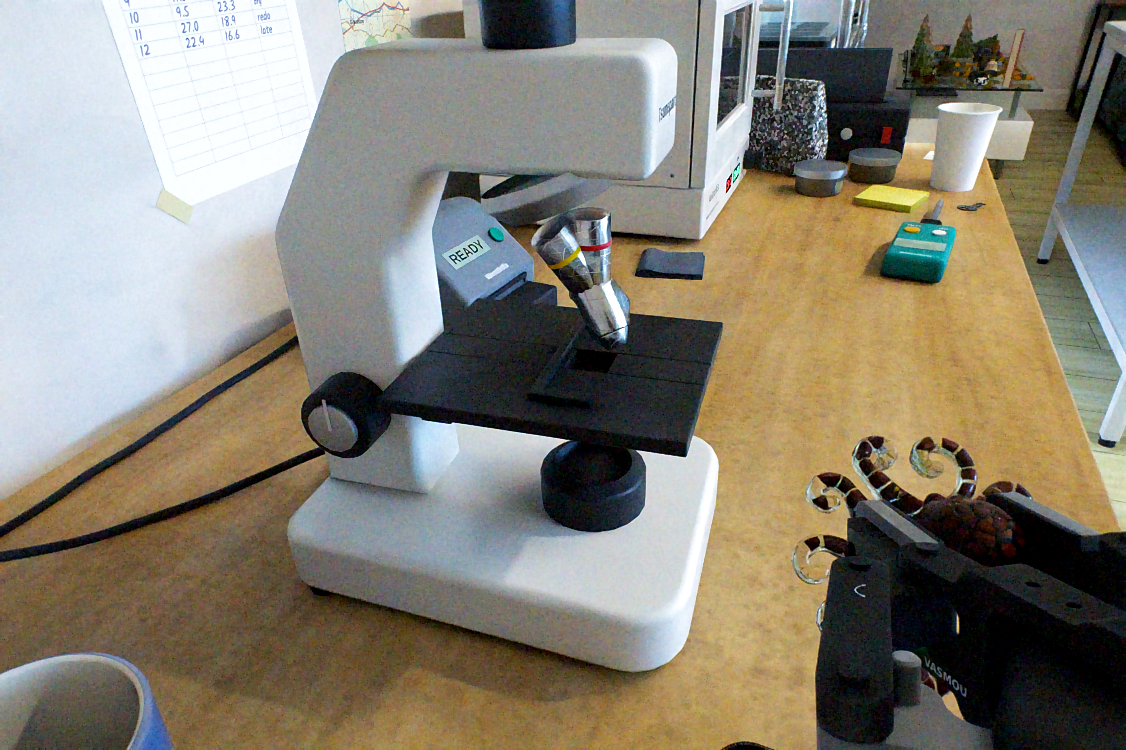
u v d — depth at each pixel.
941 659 0.164
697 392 0.355
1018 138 3.594
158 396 0.650
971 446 0.538
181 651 0.401
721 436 0.559
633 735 0.349
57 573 0.455
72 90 0.543
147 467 0.547
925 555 0.172
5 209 0.514
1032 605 0.136
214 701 0.373
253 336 0.743
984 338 0.682
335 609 0.422
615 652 0.364
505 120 0.310
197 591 0.438
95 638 0.411
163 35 0.603
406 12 0.896
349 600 0.428
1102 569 0.175
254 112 0.701
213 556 0.463
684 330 0.413
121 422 0.621
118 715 0.294
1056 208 2.642
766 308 0.753
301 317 0.395
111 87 0.570
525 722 0.357
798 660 0.383
